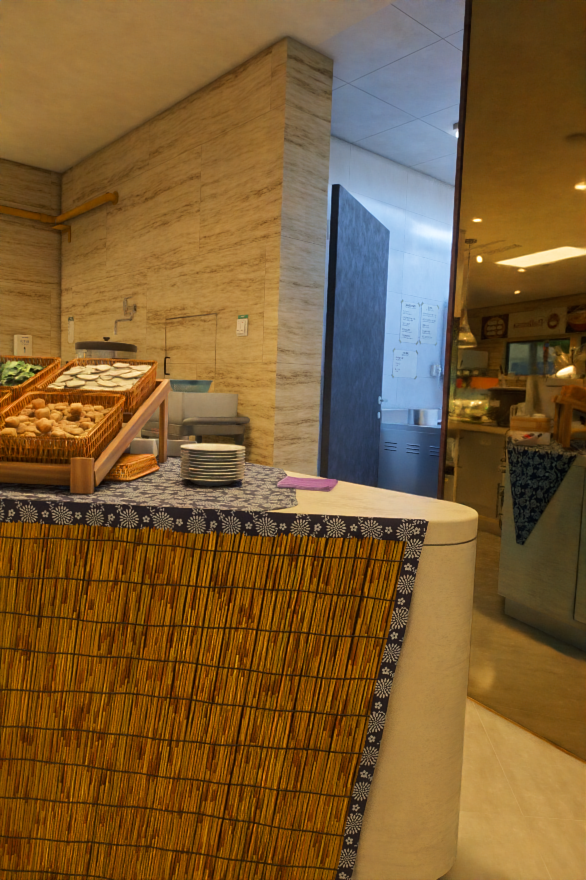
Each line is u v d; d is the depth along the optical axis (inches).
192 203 138.91
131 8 106.99
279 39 114.86
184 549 47.51
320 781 47.32
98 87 136.23
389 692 46.72
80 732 48.62
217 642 47.51
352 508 50.00
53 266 195.05
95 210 176.46
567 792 67.54
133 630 47.96
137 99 141.32
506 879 55.08
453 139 157.15
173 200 144.89
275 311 118.55
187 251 141.07
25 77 132.90
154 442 77.14
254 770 47.60
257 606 47.24
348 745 47.09
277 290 117.92
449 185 191.01
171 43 117.54
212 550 47.28
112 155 167.49
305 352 123.45
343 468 139.97
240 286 126.58
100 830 48.85
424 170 179.80
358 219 137.67
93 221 177.67
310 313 123.39
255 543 47.11
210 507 47.81
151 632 47.86
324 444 130.65
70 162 183.85
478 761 72.65
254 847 47.91
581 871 56.33
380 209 171.72
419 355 188.83
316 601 46.97
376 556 46.65
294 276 119.82
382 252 156.23
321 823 47.37
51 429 54.78
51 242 193.99
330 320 128.31
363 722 46.99
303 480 62.32
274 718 47.40
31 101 144.31
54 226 190.82
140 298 158.28
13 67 128.81
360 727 46.98
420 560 46.81
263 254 120.72
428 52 117.42
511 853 58.23
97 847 48.92
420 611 47.16
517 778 69.69
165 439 73.73
